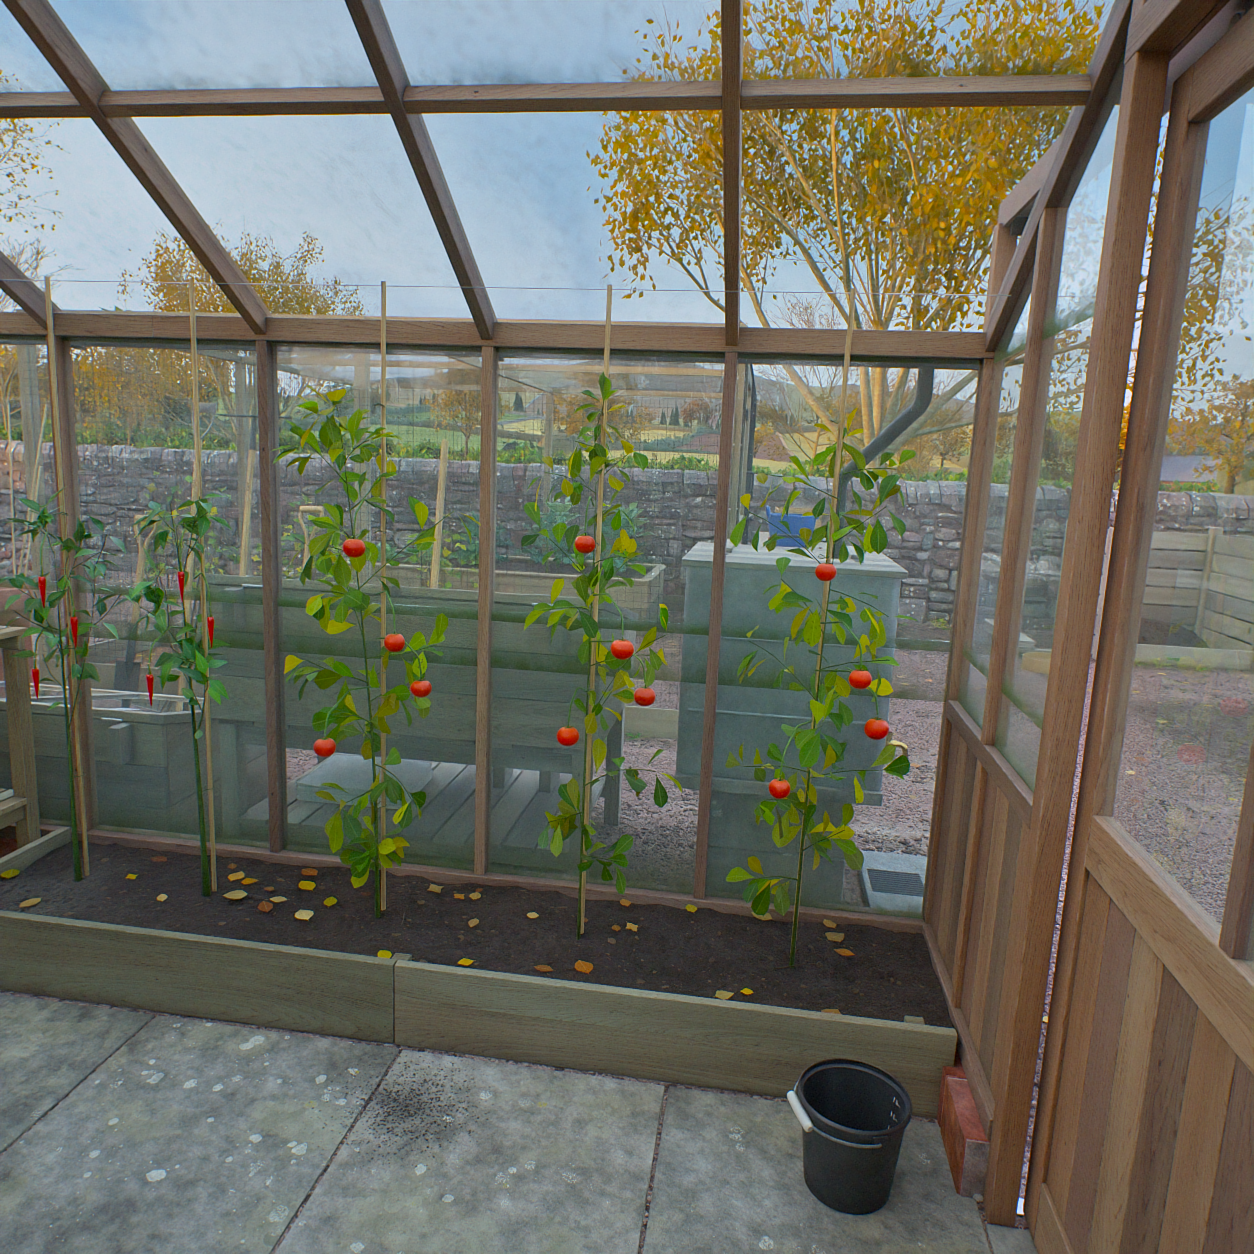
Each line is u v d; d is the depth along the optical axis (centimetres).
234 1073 198.1
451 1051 208.6
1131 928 132.3
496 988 204.2
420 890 250.3
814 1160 169.2
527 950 223.3
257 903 240.9
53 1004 219.5
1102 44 148.2
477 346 236.2
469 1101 192.5
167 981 217.1
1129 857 132.9
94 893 241.1
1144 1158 123.4
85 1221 158.9
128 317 247.1
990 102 156.2
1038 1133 162.9
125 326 247.6
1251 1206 97.9
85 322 249.2
